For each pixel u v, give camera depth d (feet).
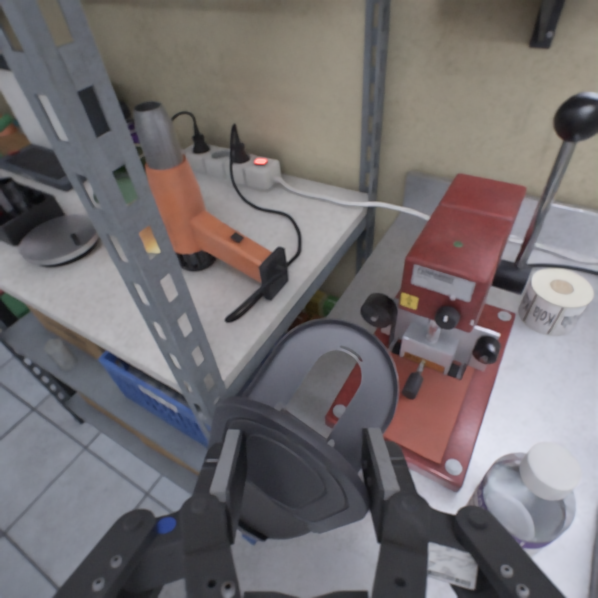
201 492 0.446
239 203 2.513
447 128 2.009
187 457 2.739
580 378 1.541
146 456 4.038
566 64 1.611
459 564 0.379
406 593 0.300
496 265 1.069
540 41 1.562
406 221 2.308
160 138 1.622
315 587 1.152
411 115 2.060
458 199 1.280
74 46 0.737
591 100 0.859
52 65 0.717
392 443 0.523
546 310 1.614
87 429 4.660
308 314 3.239
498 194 1.282
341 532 1.243
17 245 2.370
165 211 1.823
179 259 2.030
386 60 1.939
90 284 2.090
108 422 4.333
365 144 2.279
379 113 2.080
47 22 3.022
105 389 3.171
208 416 1.615
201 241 1.925
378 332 1.687
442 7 1.702
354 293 1.945
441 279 1.092
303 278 1.998
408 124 2.098
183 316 1.882
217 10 2.245
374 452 0.486
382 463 0.467
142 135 1.613
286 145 2.599
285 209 2.428
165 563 0.387
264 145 2.694
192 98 2.758
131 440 4.169
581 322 1.722
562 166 0.957
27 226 2.382
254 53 2.296
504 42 1.669
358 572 1.168
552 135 1.793
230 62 2.417
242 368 1.726
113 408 3.047
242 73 2.423
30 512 4.068
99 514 4.004
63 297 2.037
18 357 3.903
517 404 1.488
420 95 1.975
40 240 2.262
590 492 1.266
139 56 2.764
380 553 0.333
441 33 1.764
